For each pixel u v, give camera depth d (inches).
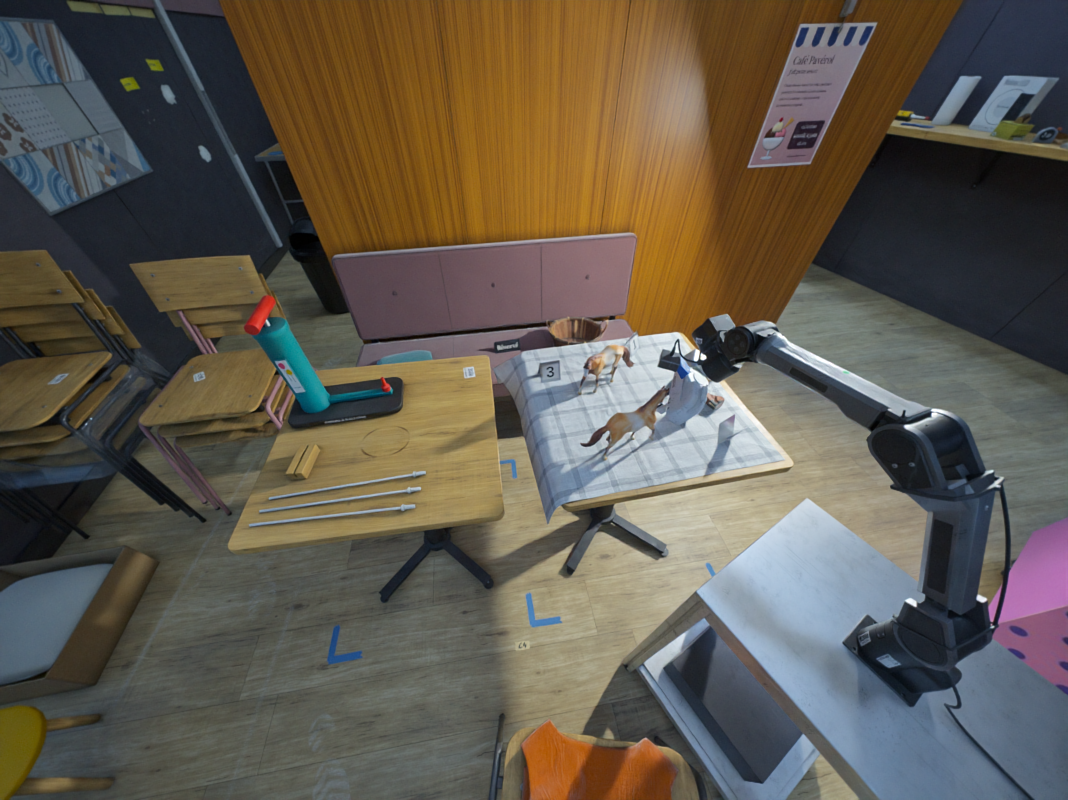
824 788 39.38
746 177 61.42
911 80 54.86
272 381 56.79
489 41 45.03
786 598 25.15
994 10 80.70
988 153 87.11
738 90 52.50
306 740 42.73
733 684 38.03
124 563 52.41
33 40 64.89
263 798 39.49
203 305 53.60
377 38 43.41
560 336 67.83
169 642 49.99
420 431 38.08
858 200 112.53
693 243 68.64
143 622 51.78
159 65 92.26
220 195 109.71
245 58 42.96
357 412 38.98
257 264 124.11
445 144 51.86
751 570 26.50
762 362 24.49
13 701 45.25
